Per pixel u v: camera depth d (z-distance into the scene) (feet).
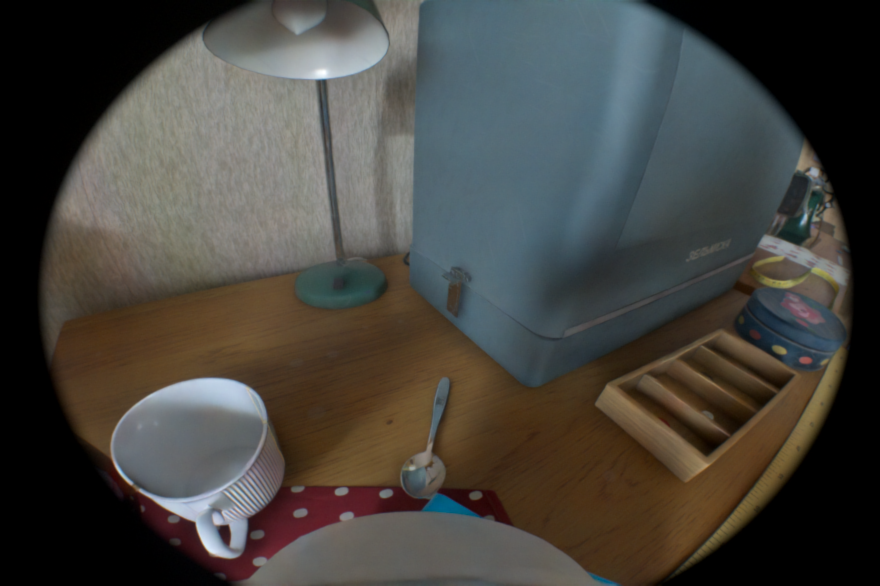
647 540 0.639
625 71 0.516
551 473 0.791
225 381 0.633
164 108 1.045
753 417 0.820
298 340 1.175
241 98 1.163
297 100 1.267
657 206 0.756
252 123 1.236
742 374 1.016
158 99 1.015
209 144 1.201
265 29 0.742
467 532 0.202
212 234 1.404
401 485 0.748
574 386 1.055
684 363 1.040
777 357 1.177
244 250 1.518
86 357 0.998
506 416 0.941
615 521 0.683
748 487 0.733
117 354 1.032
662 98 0.555
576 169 0.658
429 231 1.227
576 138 0.633
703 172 0.783
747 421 0.882
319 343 1.168
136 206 1.184
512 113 0.742
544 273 0.820
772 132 0.897
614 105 0.555
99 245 1.178
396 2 1.195
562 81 0.611
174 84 1.013
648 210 0.745
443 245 1.175
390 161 1.625
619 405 0.905
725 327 1.392
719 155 0.780
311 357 1.104
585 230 0.706
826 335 1.064
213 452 0.711
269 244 1.564
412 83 1.447
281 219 1.525
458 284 1.100
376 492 0.726
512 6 0.626
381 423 0.897
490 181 0.878
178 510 0.463
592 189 0.654
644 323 1.202
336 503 0.696
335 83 1.296
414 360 1.121
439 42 0.855
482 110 0.816
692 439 0.861
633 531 0.660
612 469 0.802
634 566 0.587
